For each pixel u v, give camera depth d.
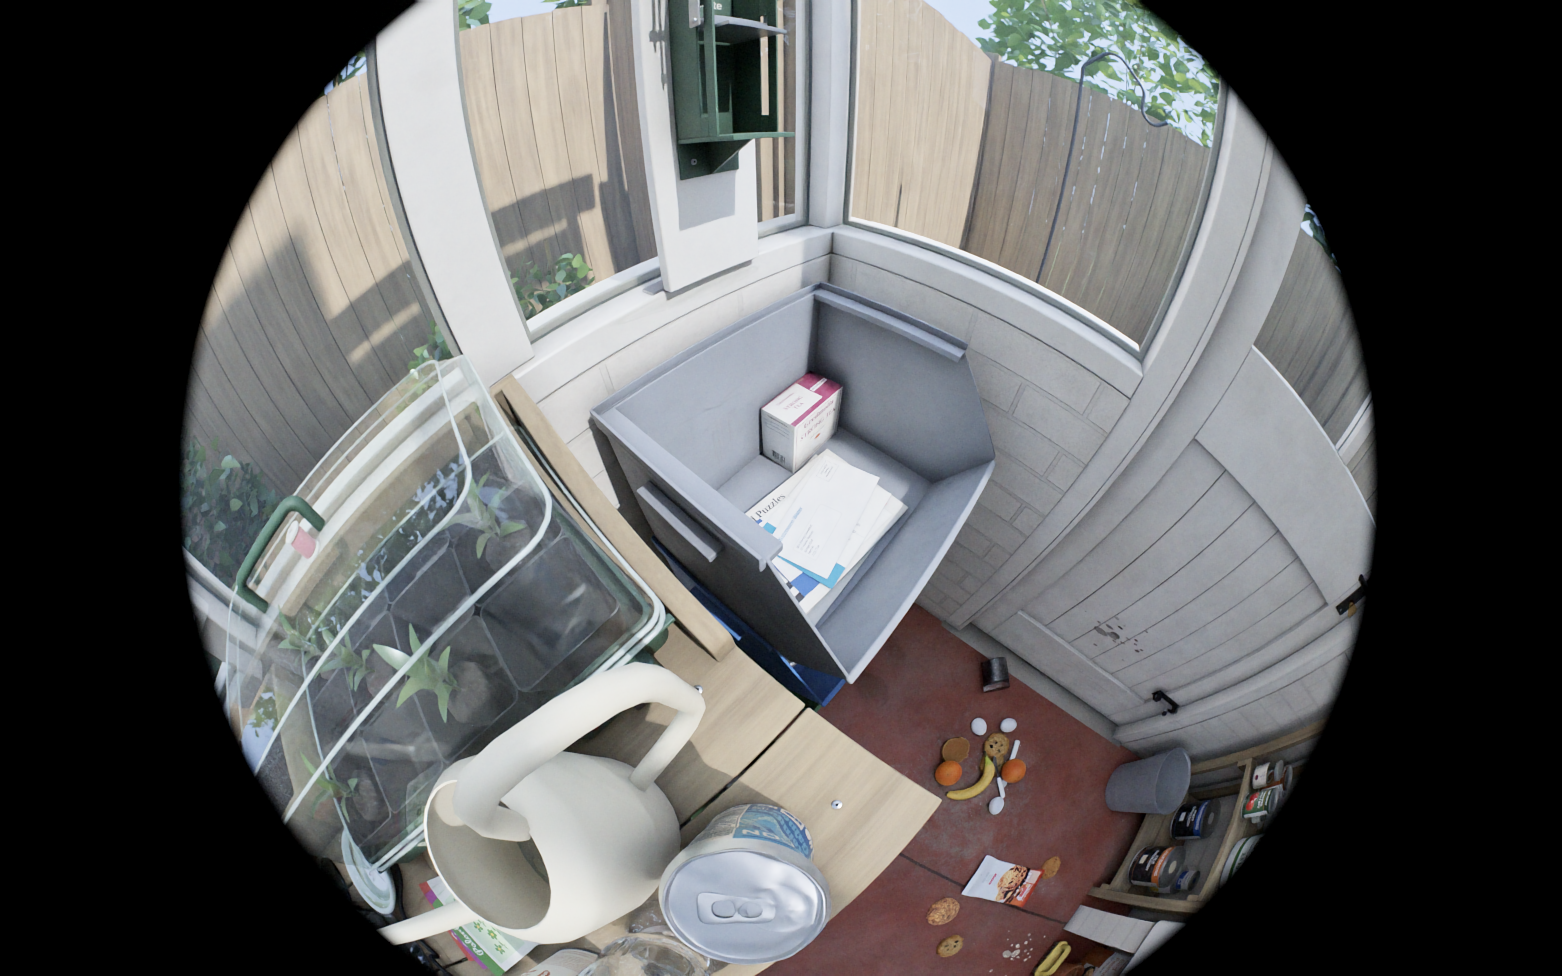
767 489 0.701
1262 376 0.197
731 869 0.095
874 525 0.636
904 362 0.586
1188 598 0.455
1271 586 0.257
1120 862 0.423
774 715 0.231
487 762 0.057
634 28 0.157
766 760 0.211
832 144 0.460
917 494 0.691
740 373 0.574
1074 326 0.410
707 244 0.407
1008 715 0.888
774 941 0.072
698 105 0.237
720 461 0.661
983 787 0.732
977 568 0.847
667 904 0.081
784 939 0.073
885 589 0.499
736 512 0.337
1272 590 0.255
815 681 0.688
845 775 0.203
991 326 0.500
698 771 0.204
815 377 0.711
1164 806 0.406
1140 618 0.584
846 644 0.447
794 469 0.716
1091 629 0.723
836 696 0.977
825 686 0.649
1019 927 0.395
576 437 0.435
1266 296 0.140
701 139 0.267
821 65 0.343
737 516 0.335
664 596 0.238
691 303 0.462
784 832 0.152
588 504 0.250
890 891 0.587
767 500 0.670
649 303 0.413
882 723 0.920
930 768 0.822
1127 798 0.522
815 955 0.453
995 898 0.484
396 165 0.113
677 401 0.504
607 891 0.078
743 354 0.554
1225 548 0.351
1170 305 0.289
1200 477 0.365
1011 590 0.865
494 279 0.262
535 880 0.103
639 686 0.095
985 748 0.821
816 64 0.345
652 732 0.220
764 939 0.073
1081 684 0.827
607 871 0.085
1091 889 0.395
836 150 0.474
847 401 0.735
